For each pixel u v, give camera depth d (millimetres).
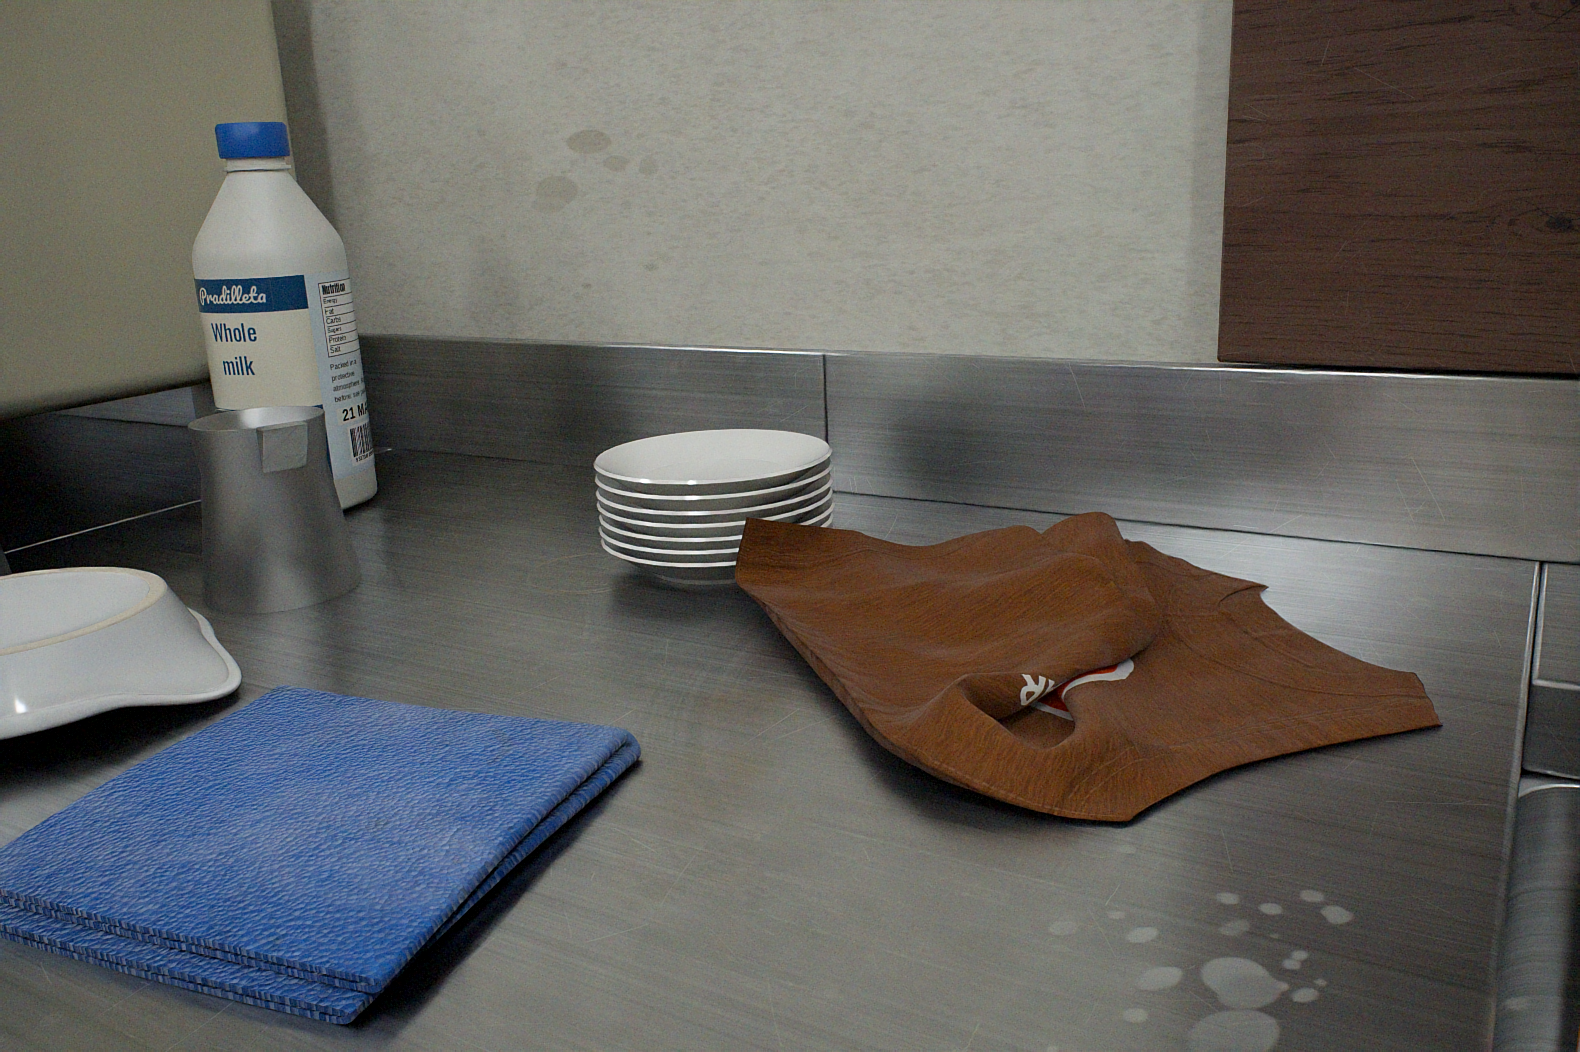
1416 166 615
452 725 474
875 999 324
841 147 792
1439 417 636
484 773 430
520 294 954
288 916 352
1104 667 493
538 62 892
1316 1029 306
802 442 705
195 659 539
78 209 825
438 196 971
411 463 970
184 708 528
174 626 542
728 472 682
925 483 792
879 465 805
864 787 434
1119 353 736
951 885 373
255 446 628
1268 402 676
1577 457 610
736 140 828
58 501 901
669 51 836
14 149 788
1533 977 520
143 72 853
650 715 500
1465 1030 303
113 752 489
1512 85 587
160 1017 330
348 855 382
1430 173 613
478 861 375
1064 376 729
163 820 410
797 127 803
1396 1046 299
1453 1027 304
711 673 539
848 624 576
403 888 363
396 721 481
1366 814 402
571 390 918
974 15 729
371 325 1043
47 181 807
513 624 609
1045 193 734
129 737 502
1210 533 701
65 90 811
